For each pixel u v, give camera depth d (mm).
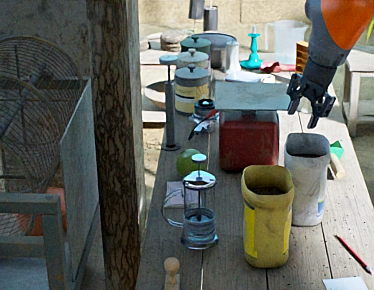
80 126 1846
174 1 6249
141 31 6159
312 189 1834
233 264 1751
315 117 1941
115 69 1725
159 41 4406
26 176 1680
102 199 1866
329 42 1841
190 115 2518
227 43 2840
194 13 4260
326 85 1912
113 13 1673
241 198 2027
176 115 2530
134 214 1899
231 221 1922
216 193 2053
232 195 2042
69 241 1727
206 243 1815
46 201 1550
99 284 2258
